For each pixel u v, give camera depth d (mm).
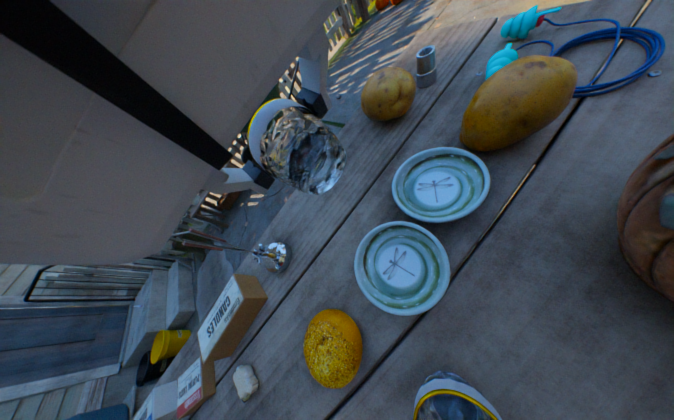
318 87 97
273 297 260
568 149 137
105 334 1739
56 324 1546
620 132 122
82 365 1454
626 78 124
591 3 165
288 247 273
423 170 196
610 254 106
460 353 130
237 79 58
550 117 122
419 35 307
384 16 2042
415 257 169
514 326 120
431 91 243
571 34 166
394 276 173
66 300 1674
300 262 257
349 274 209
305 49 78
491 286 135
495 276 136
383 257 186
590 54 151
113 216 55
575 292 109
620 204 85
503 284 132
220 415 231
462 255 154
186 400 251
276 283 268
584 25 162
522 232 136
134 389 1224
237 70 57
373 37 1975
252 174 106
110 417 1033
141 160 52
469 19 1259
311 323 183
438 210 172
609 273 103
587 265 110
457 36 255
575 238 118
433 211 174
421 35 304
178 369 328
